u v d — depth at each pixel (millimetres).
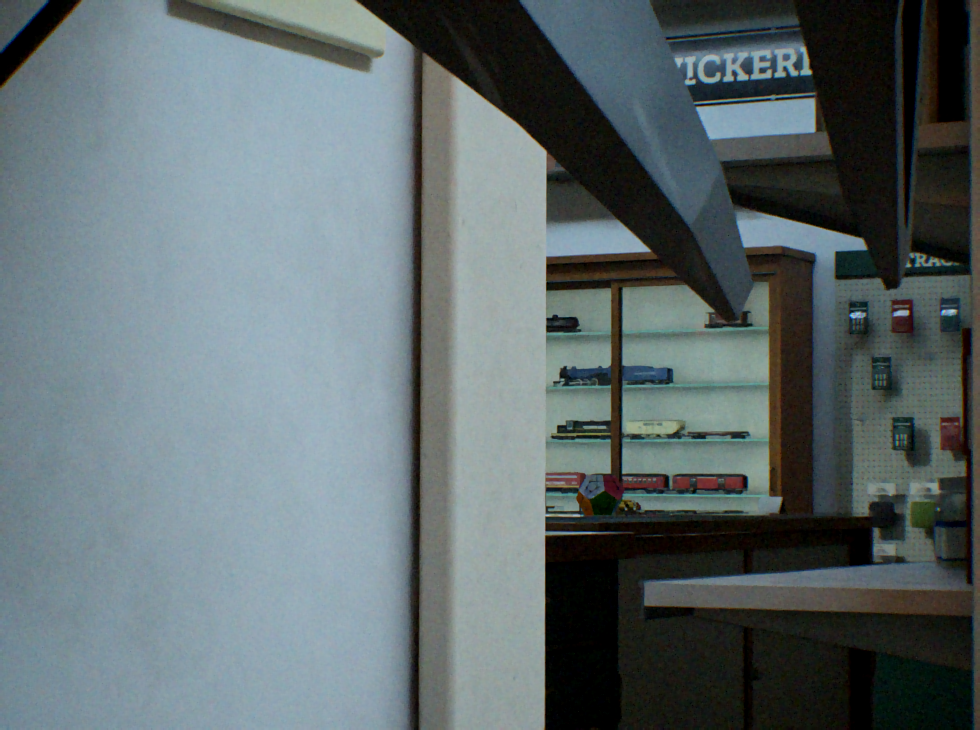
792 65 10890
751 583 2114
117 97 701
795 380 10595
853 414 10647
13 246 660
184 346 727
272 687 763
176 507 722
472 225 844
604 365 11261
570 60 274
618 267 10843
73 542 679
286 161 776
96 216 691
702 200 294
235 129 752
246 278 756
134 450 704
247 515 753
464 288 838
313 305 788
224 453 743
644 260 10766
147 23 714
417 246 847
